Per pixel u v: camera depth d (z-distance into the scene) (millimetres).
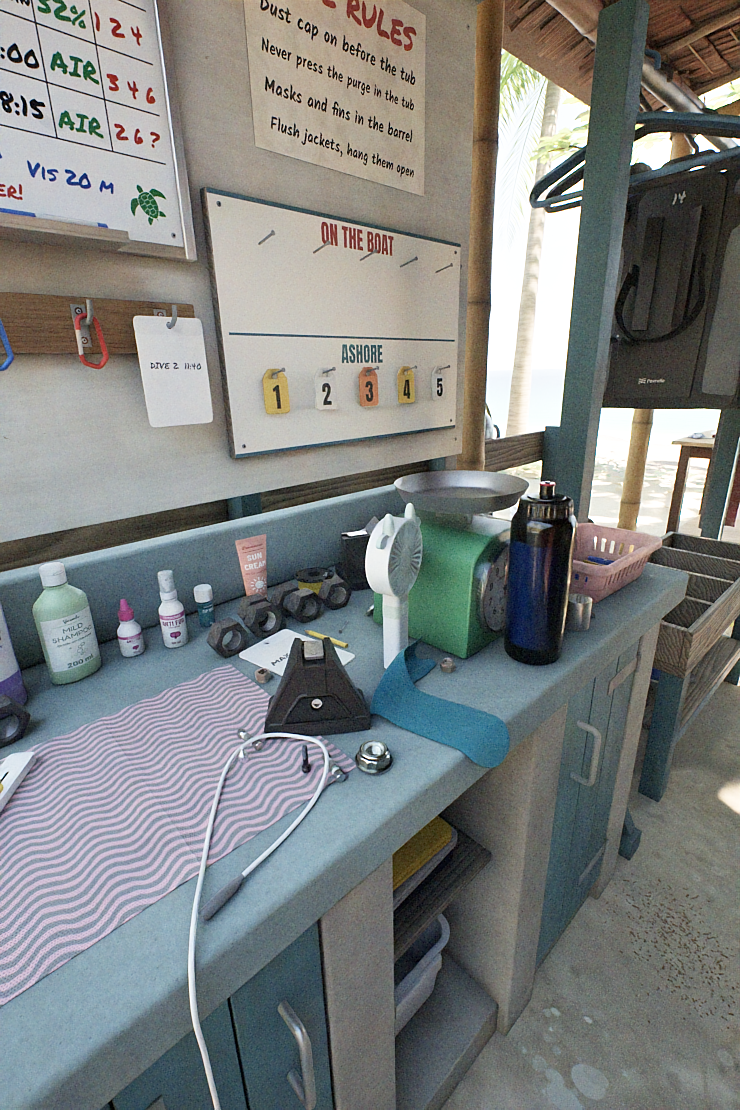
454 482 862
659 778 1512
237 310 828
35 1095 302
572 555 674
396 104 963
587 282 1083
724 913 1219
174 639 790
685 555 1932
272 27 782
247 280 828
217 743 584
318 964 522
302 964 504
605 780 1076
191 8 705
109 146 668
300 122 846
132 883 425
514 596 704
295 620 876
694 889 1277
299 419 956
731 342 1264
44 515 725
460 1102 916
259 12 764
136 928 391
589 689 882
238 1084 479
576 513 1227
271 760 556
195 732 604
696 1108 900
